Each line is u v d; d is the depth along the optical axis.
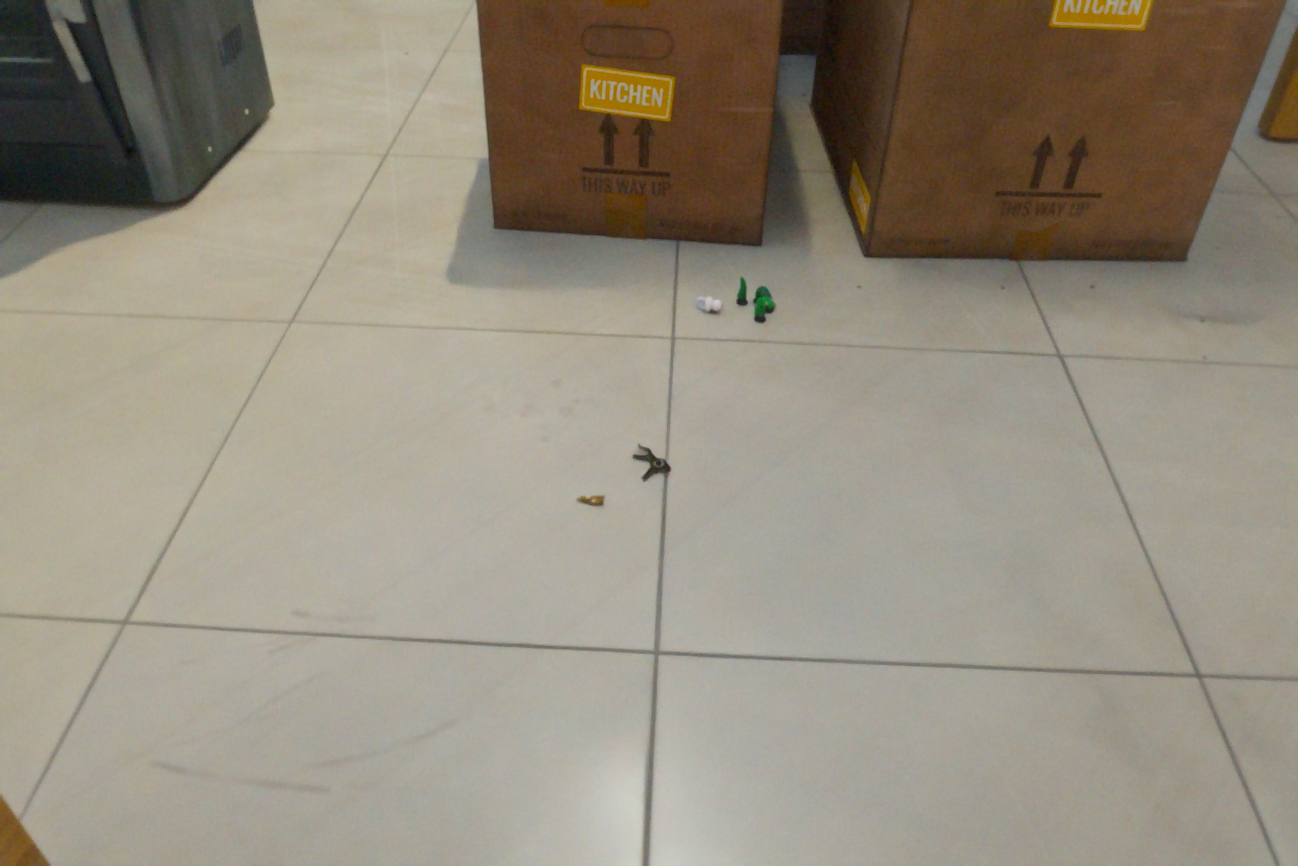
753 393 0.981
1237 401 0.989
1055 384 1.004
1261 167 1.406
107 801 0.640
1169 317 1.102
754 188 1.147
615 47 1.055
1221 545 0.837
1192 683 0.729
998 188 1.122
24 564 0.793
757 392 0.982
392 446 0.911
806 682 0.725
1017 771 0.673
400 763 0.668
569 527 0.839
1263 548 0.835
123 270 1.131
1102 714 0.708
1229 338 1.073
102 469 0.879
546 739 0.685
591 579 0.796
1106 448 0.930
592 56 1.063
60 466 0.881
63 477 0.870
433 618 0.763
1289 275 1.179
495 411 0.952
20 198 1.259
